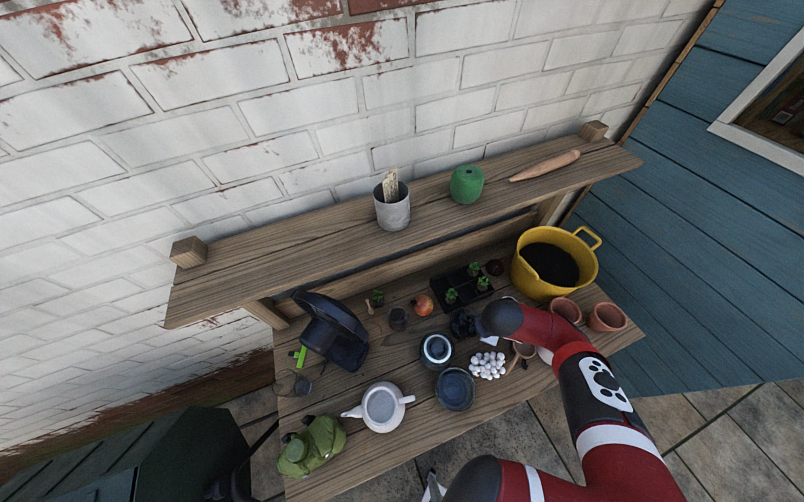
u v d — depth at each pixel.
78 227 0.447
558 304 0.819
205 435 0.787
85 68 0.305
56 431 1.006
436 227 0.539
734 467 1.187
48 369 0.701
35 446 1.046
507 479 0.227
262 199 0.553
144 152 0.401
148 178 0.432
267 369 1.349
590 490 0.229
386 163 0.606
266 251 0.525
